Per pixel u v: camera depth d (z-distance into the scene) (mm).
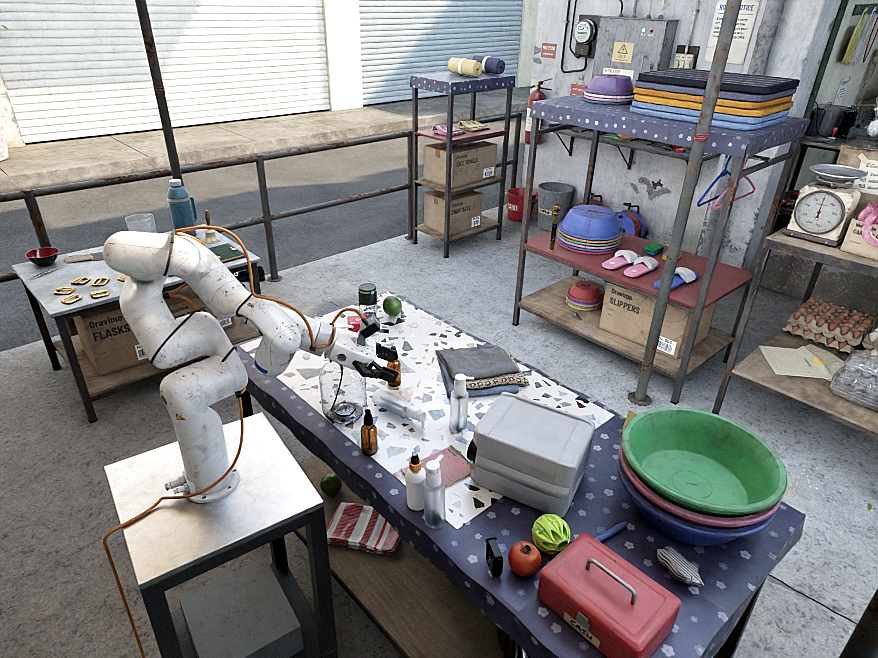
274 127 7586
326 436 1482
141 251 1210
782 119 2542
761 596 2003
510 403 1369
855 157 2321
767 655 1830
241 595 1675
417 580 1738
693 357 2982
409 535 1275
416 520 1256
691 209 4280
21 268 2762
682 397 2960
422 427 1513
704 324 3056
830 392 2504
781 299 3930
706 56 3888
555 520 1170
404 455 1425
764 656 1827
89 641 1822
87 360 2878
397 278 4088
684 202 2434
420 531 1242
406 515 1268
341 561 1789
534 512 1282
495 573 1128
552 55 4704
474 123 4376
